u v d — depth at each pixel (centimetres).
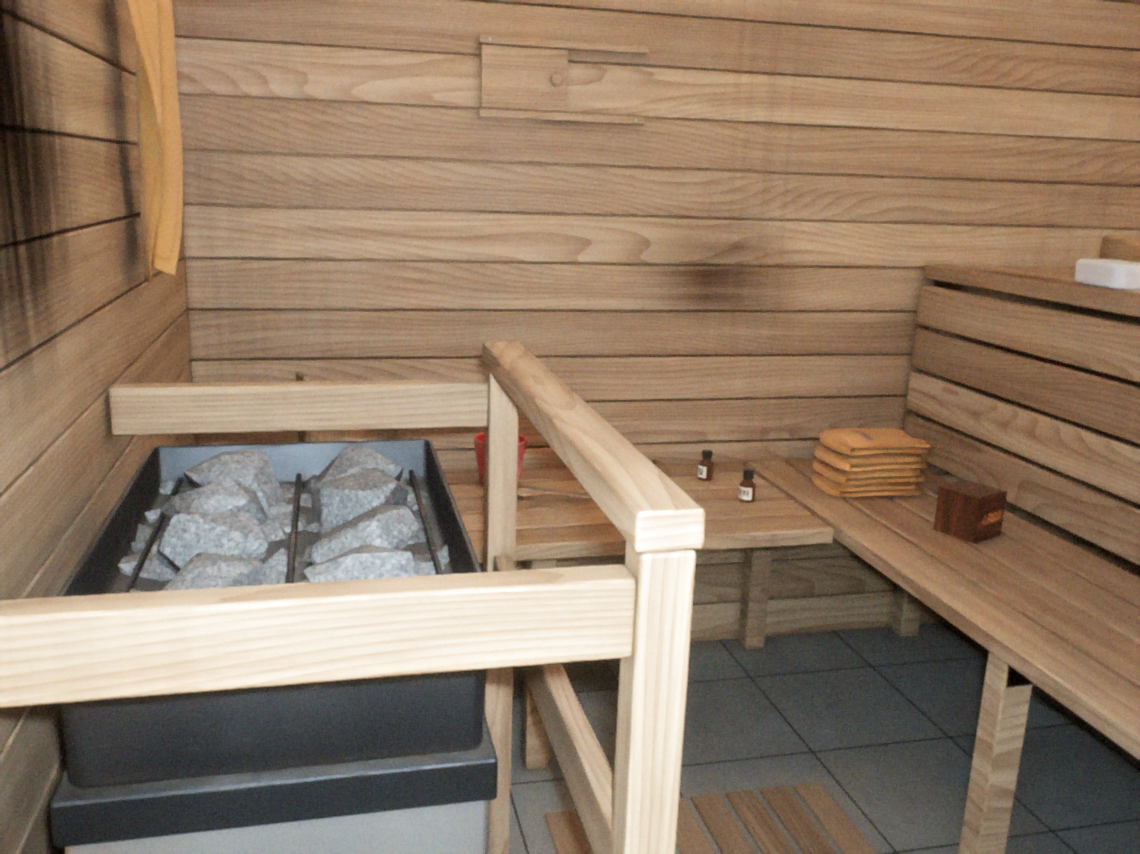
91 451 112.9
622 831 73.3
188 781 77.0
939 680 222.1
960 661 231.4
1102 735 201.8
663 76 201.5
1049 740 199.3
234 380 197.0
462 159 196.7
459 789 81.4
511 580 67.0
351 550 83.6
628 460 78.3
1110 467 171.9
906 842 166.6
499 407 130.8
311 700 77.6
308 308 197.0
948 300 215.7
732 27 202.2
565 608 67.3
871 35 209.3
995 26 215.1
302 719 77.8
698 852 161.5
